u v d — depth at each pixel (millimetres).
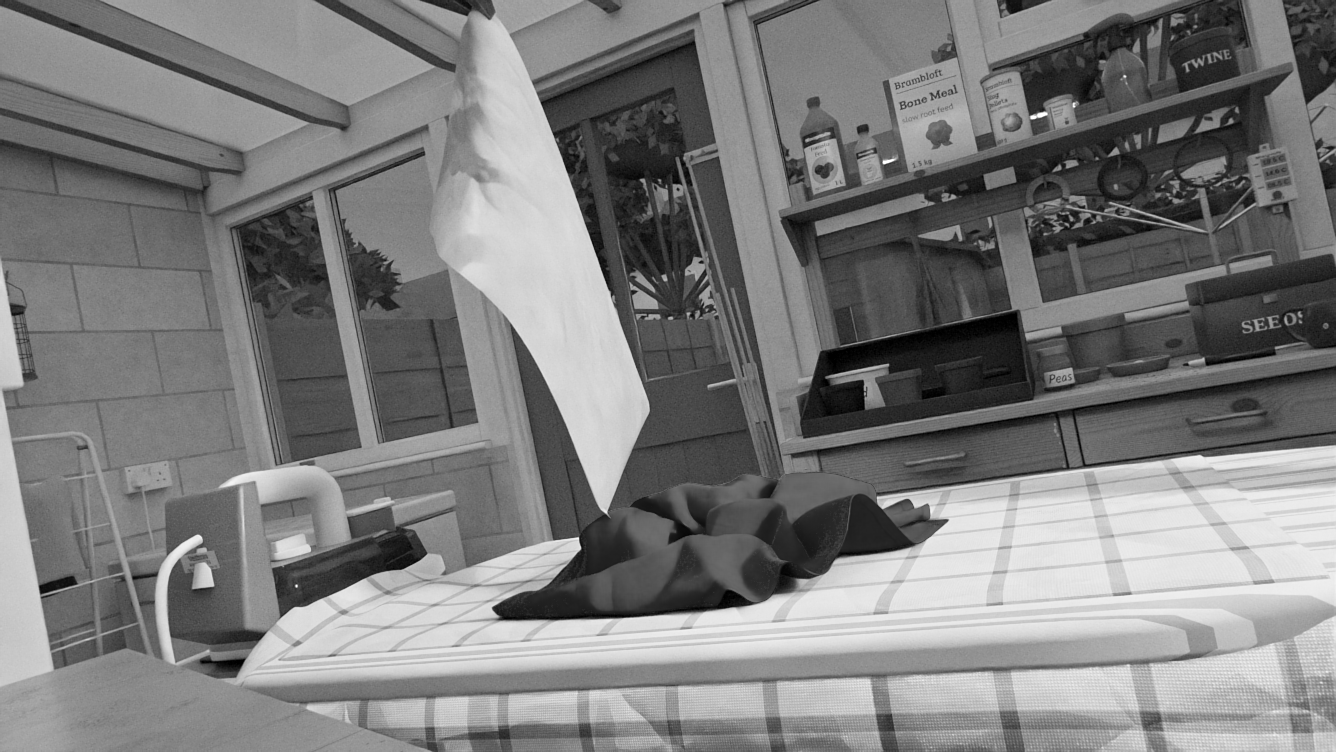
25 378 2383
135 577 2458
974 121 2058
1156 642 318
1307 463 507
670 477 2517
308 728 277
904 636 356
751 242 2280
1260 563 336
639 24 2376
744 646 386
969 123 1844
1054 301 2017
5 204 2542
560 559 714
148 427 2804
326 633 578
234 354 3153
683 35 2363
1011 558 429
